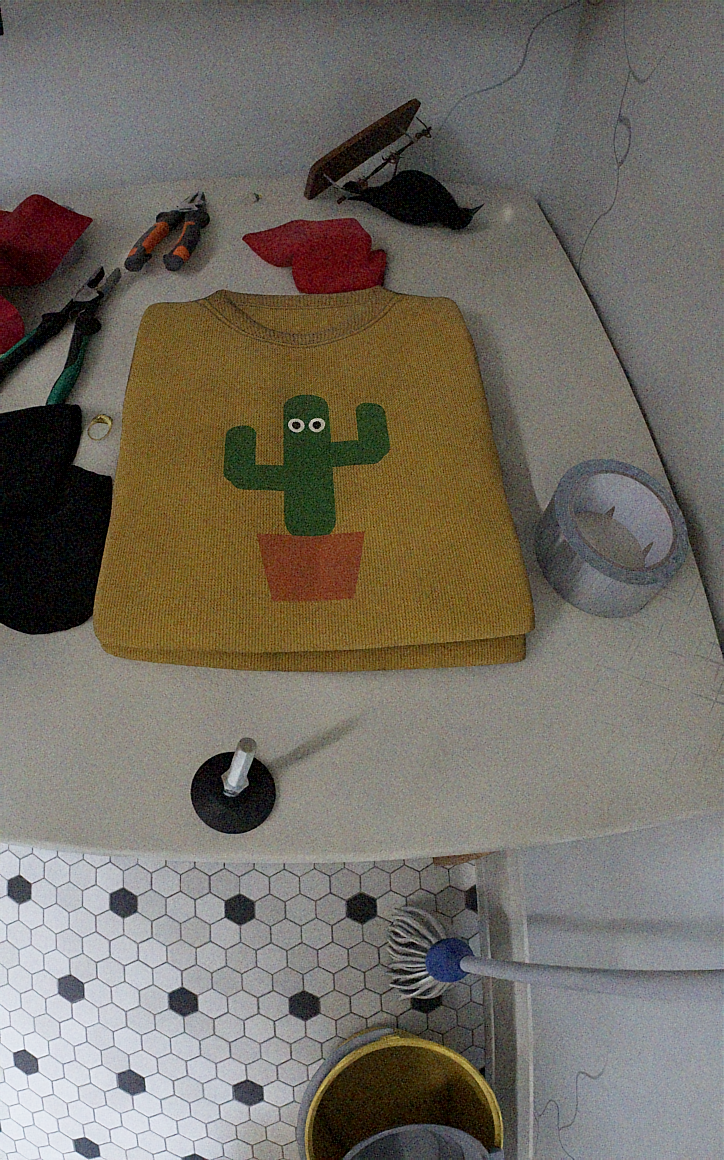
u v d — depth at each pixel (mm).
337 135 698
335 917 1016
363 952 986
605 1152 448
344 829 355
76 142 659
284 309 540
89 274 605
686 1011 409
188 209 650
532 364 557
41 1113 748
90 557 419
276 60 594
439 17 540
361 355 497
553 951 740
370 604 392
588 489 448
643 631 428
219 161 721
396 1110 821
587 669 412
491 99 644
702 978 305
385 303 543
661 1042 431
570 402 536
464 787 370
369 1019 921
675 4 335
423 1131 693
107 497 442
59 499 455
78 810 348
